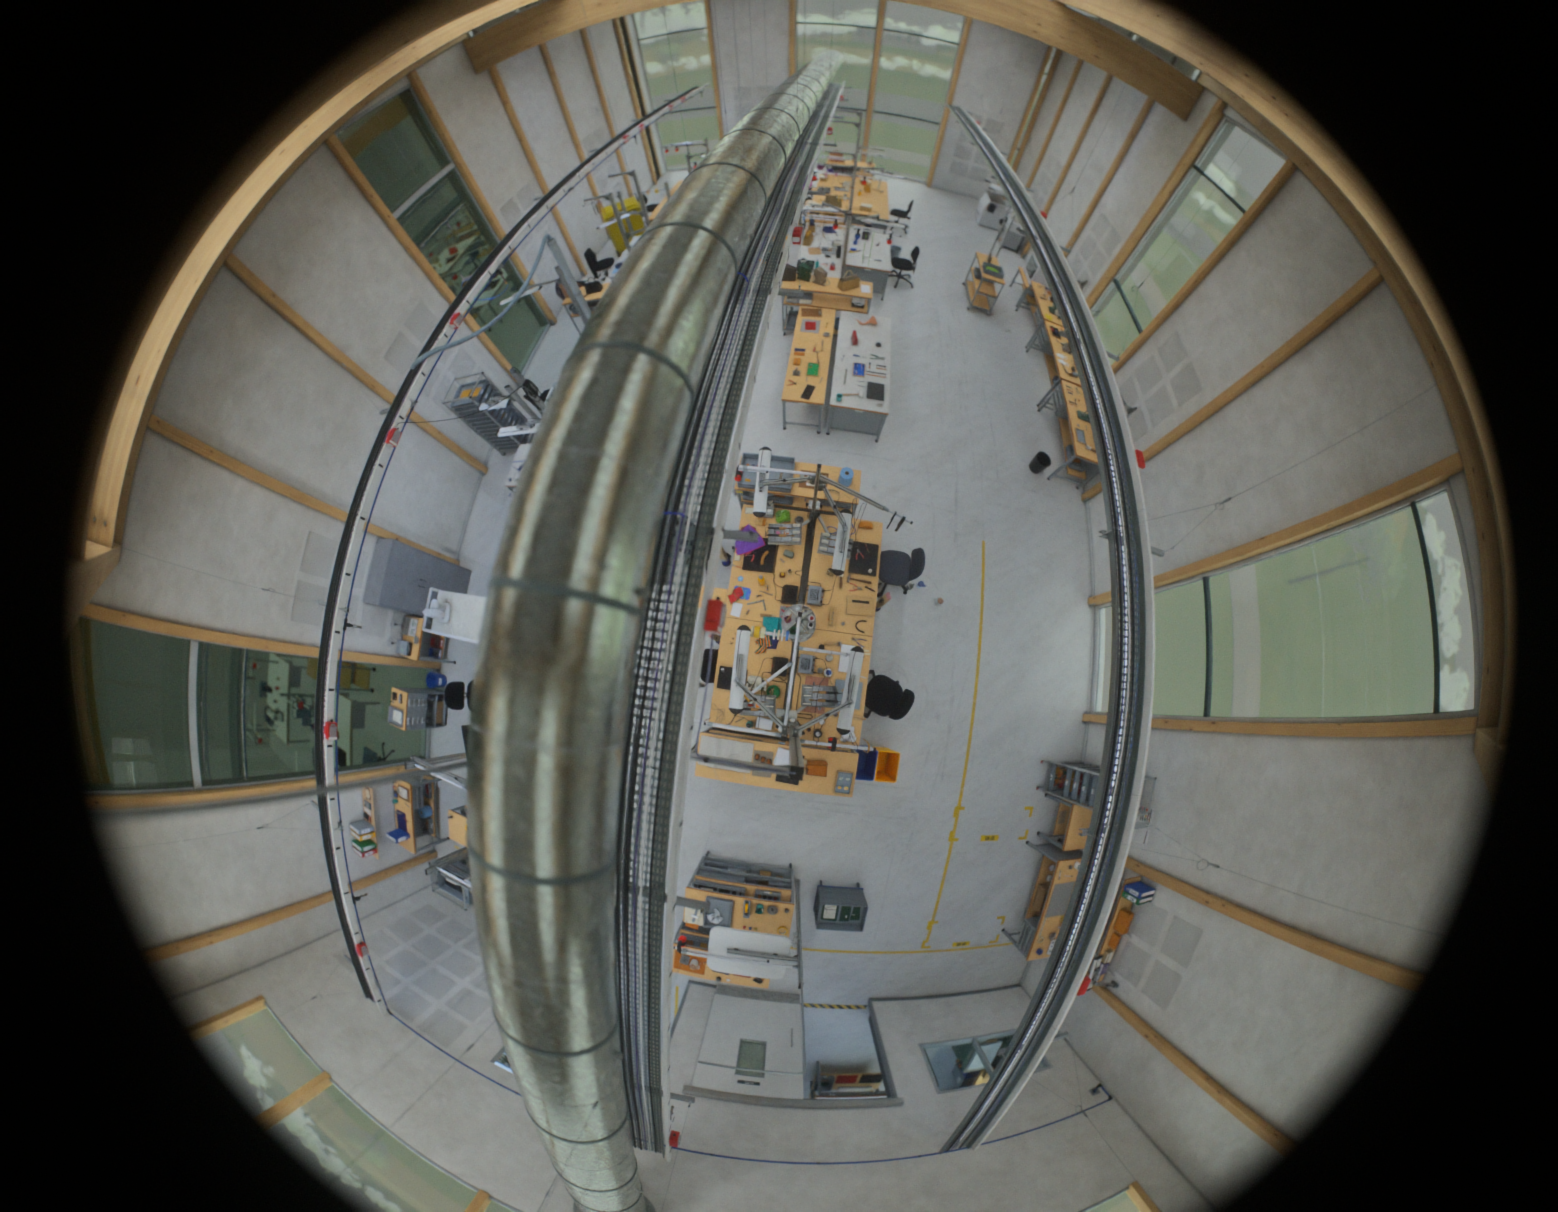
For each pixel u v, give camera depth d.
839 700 4.467
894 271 6.234
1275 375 1.605
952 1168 1.312
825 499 4.481
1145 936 2.696
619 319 1.163
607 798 1.174
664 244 1.236
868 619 4.618
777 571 4.695
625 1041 1.666
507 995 0.833
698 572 2.092
